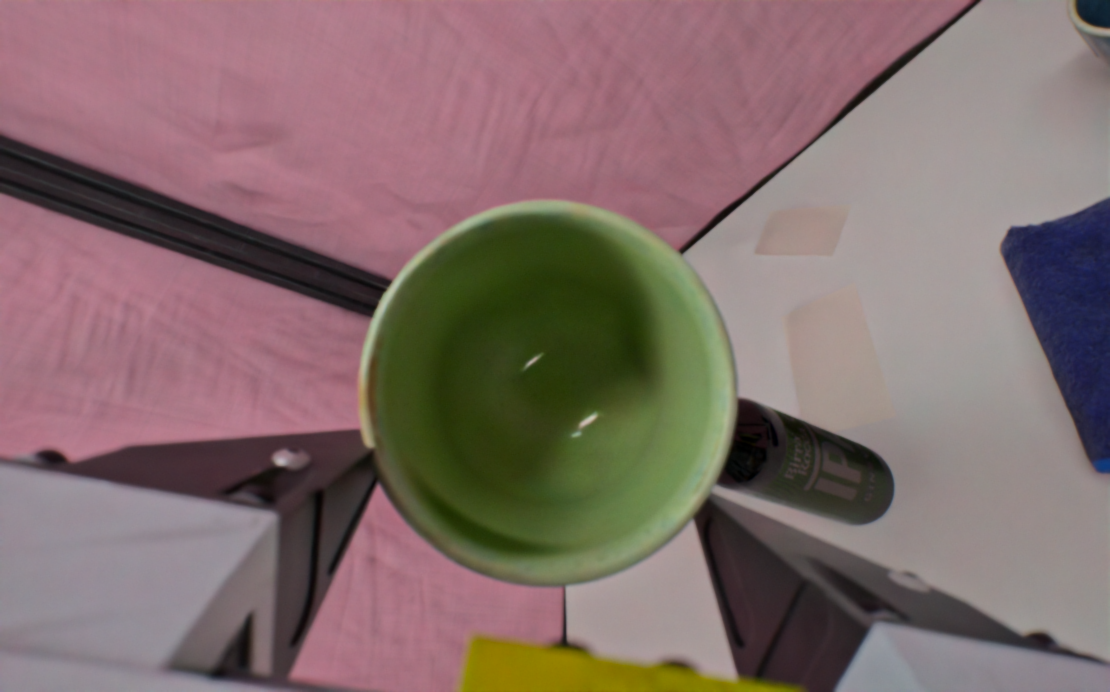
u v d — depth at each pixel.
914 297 0.378
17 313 0.465
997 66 0.380
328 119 0.487
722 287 0.553
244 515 0.060
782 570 0.088
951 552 0.310
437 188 0.553
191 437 0.492
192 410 0.505
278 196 0.562
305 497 0.072
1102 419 0.252
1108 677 0.066
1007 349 0.319
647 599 0.502
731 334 0.520
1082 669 0.066
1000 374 0.318
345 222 0.593
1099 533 0.261
